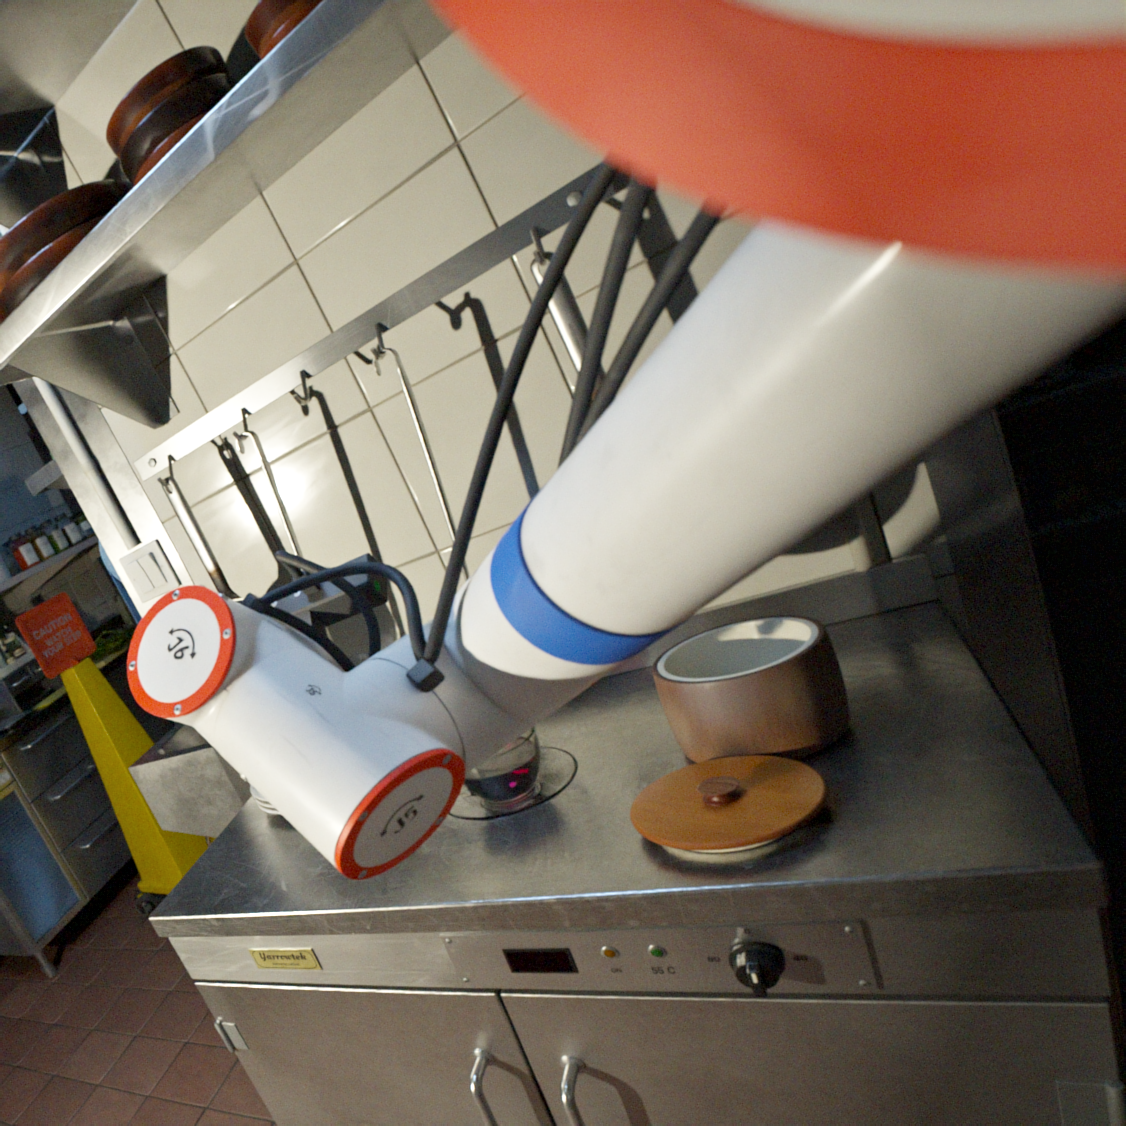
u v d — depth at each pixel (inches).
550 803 27.22
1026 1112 16.88
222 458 41.22
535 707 13.48
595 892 21.79
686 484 8.15
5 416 161.57
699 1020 21.61
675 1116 23.66
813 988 19.00
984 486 22.96
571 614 10.82
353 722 13.65
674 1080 23.08
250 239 34.51
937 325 5.53
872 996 18.31
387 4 19.68
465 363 31.63
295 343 35.73
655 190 24.86
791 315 6.36
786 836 19.46
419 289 29.34
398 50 25.41
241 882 34.68
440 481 31.23
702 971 20.83
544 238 27.64
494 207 28.13
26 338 32.84
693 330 7.54
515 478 32.64
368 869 14.25
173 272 37.60
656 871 21.13
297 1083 35.97
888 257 5.49
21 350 35.87
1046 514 69.22
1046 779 16.22
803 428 6.83
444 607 13.47
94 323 39.81
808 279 6.11
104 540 49.09
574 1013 24.36
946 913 16.05
